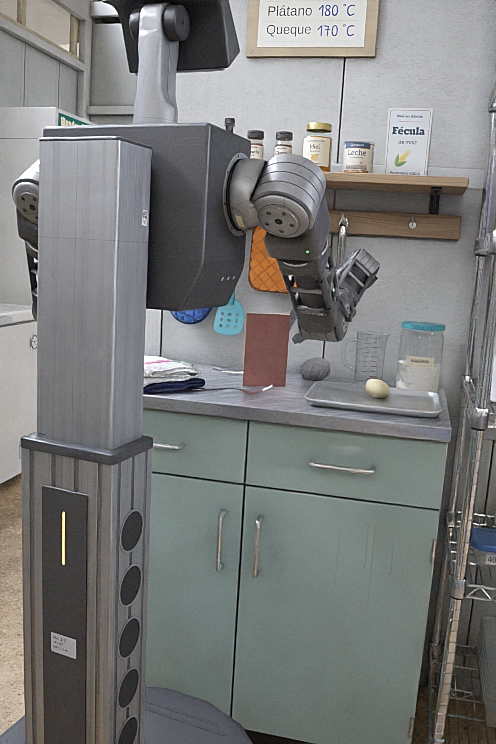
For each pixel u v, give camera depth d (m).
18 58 4.320
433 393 1.670
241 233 1.115
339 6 1.764
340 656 1.551
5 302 3.785
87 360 0.978
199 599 1.611
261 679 1.606
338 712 1.574
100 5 5.000
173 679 1.662
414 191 1.763
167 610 1.636
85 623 1.024
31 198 1.185
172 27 1.055
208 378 1.783
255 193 1.033
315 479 1.501
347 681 1.556
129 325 0.992
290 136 1.746
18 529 2.929
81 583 1.016
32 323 3.488
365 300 1.876
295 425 1.493
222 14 1.078
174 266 1.023
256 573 1.528
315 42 1.792
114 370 0.970
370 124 1.803
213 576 1.594
